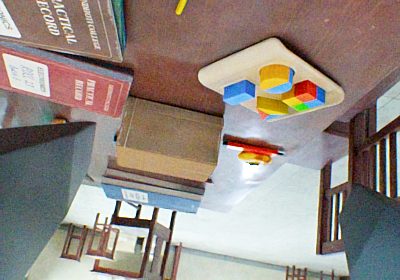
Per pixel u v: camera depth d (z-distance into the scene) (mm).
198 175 900
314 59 641
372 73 650
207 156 829
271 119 805
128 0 584
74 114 988
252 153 994
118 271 7196
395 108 2176
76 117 1003
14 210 59
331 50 614
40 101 950
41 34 626
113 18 576
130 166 916
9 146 55
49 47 656
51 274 7516
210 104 832
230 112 850
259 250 7025
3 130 63
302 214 4433
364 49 600
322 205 1835
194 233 6523
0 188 54
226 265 8119
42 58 744
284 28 586
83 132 79
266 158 997
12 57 758
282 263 7994
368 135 1614
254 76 679
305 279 7926
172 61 710
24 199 61
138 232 3934
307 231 5136
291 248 6377
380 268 76
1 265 60
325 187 1869
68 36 619
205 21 599
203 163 824
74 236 7448
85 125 82
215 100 813
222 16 583
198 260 8059
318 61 644
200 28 616
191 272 7956
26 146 57
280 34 599
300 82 679
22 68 790
